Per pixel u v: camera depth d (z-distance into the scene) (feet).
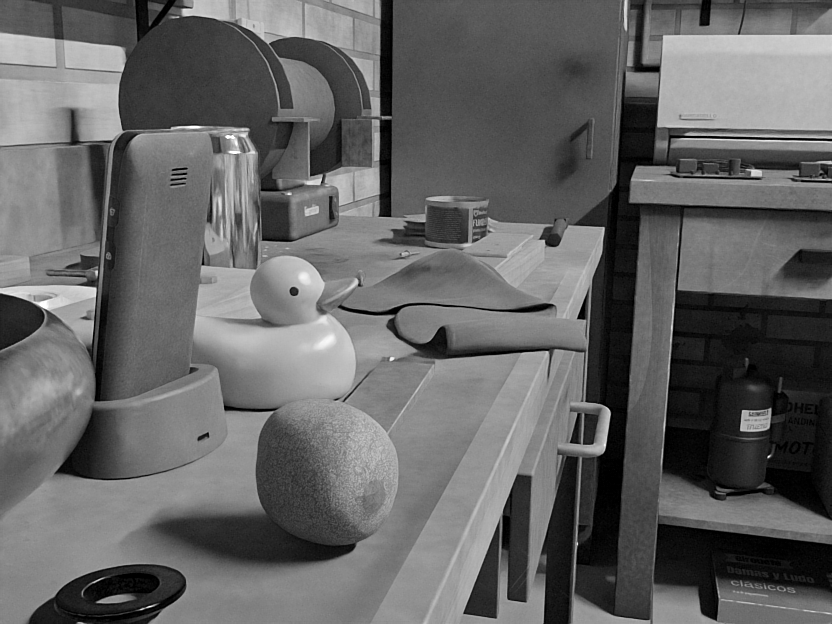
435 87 6.372
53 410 0.946
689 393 7.982
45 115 2.979
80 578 0.881
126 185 1.103
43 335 1.015
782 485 6.611
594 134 6.175
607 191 6.231
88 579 0.878
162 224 1.168
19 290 1.982
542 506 2.092
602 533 7.411
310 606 0.876
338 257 2.902
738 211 5.464
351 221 3.816
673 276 5.635
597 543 7.238
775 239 5.445
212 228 2.016
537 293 2.383
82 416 1.016
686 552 7.113
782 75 6.351
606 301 6.667
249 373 1.409
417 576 0.935
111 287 1.140
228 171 2.003
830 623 5.970
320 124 3.494
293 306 1.429
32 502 1.094
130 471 1.165
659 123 6.622
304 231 3.274
